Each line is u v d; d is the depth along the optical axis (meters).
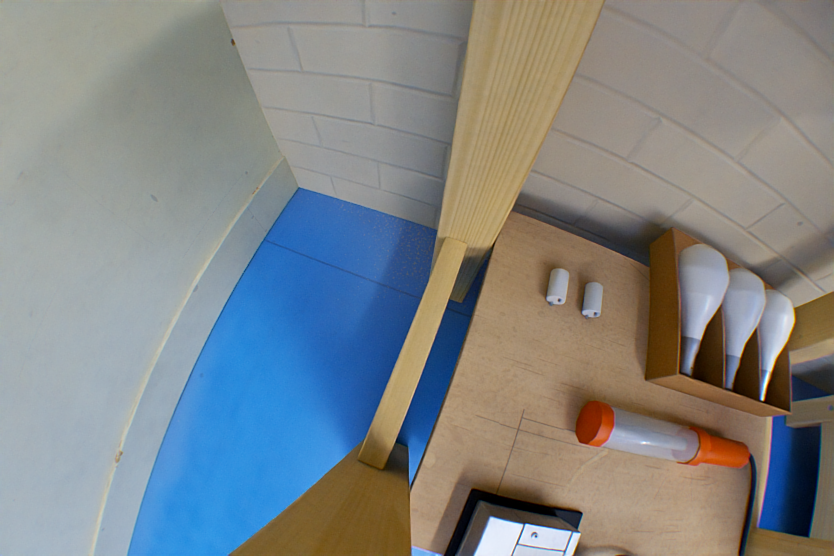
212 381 0.448
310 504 0.123
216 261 0.452
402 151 0.425
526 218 0.338
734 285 0.242
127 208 0.264
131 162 0.248
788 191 0.180
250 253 0.540
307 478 0.393
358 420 0.437
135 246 0.292
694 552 0.167
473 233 0.320
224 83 0.331
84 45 0.133
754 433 0.218
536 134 0.183
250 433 0.417
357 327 0.501
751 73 0.129
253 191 0.498
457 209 0.294
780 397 0.205
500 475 0.225
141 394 0.337
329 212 0.598
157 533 0.312
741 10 0.096
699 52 0.147
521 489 0.219
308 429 0.427
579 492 0.215
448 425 0.244
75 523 0.190
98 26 0.135
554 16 0.110
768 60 0.109
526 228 0.332
